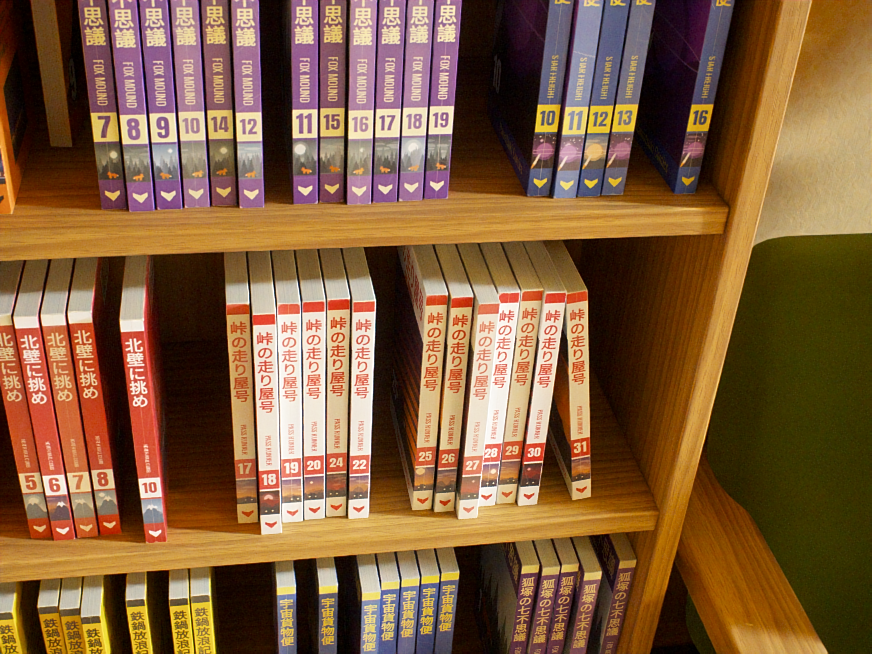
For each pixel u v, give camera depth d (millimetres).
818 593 923
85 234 598
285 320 671
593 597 846
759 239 987
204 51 574
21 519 751
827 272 840
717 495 919
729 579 843
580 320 708
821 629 940
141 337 650
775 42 598
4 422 831
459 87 780
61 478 709
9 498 766
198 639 816
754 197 652
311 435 726
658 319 780
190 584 798
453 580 827
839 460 874
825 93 916
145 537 737
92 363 667
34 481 711
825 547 905
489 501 786
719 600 825
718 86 666
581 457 775
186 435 831
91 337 657
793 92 910
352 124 606
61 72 647
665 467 780
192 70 577
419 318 710
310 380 701
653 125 694
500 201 648
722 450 922
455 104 756
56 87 651
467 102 760
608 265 878
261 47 800
